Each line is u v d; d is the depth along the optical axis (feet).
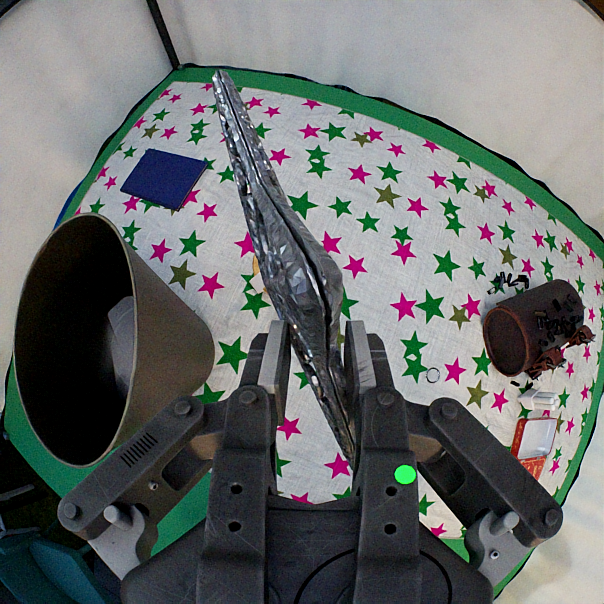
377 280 1.744
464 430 0.213
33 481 3.669
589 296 1.676
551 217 1.826
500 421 1.536
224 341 1.694
